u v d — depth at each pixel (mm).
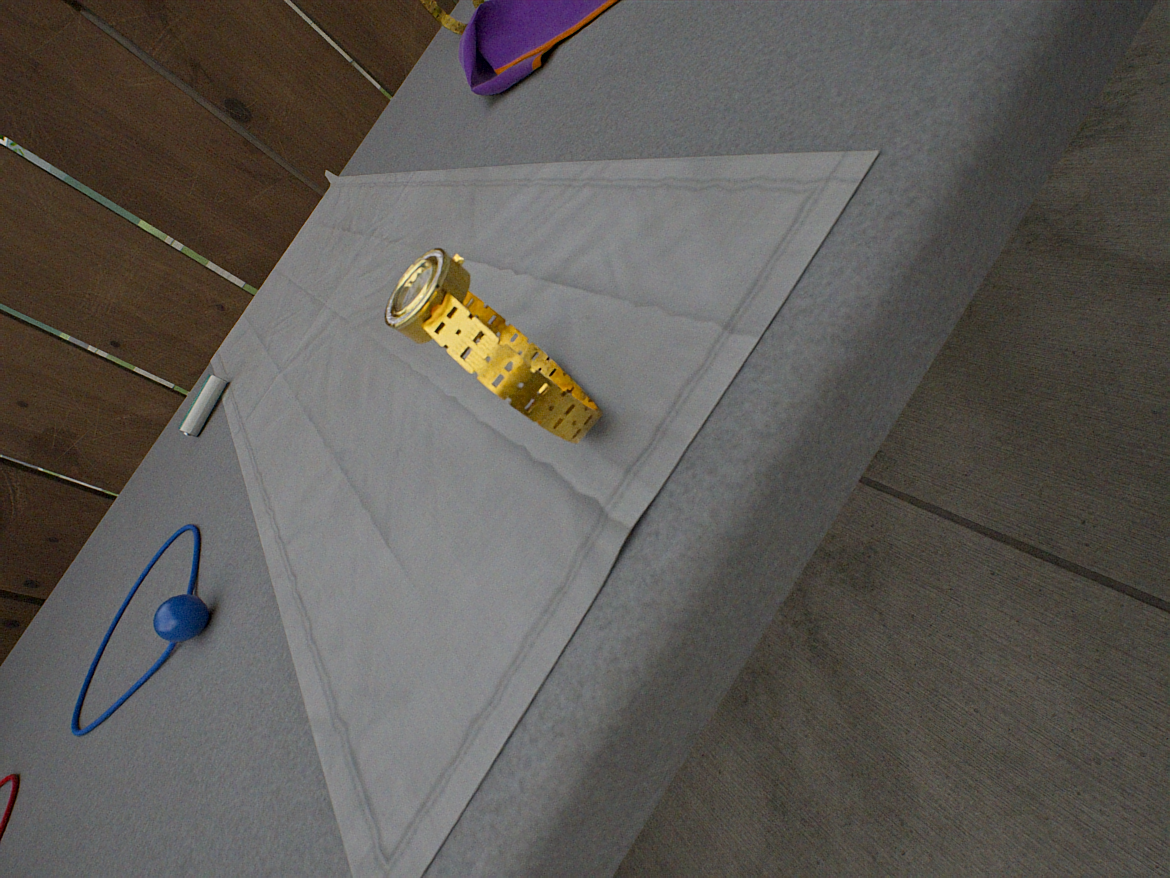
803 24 199
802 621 859
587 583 148
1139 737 597
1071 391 772
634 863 856
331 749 184
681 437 150
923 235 140
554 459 177
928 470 842
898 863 671
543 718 139
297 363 395
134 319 689
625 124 249
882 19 175
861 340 139
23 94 588
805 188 162
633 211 213
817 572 877
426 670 172
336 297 404
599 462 165
